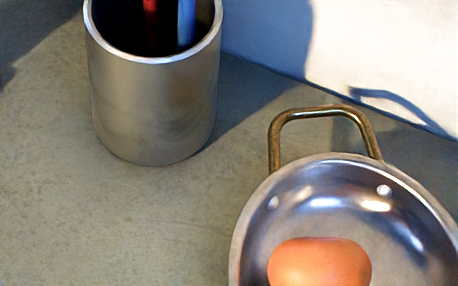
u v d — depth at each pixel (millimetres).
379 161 586
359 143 630
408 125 639
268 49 650
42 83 642
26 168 609
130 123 579
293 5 610
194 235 591
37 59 651
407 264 587
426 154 628
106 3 576
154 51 603
